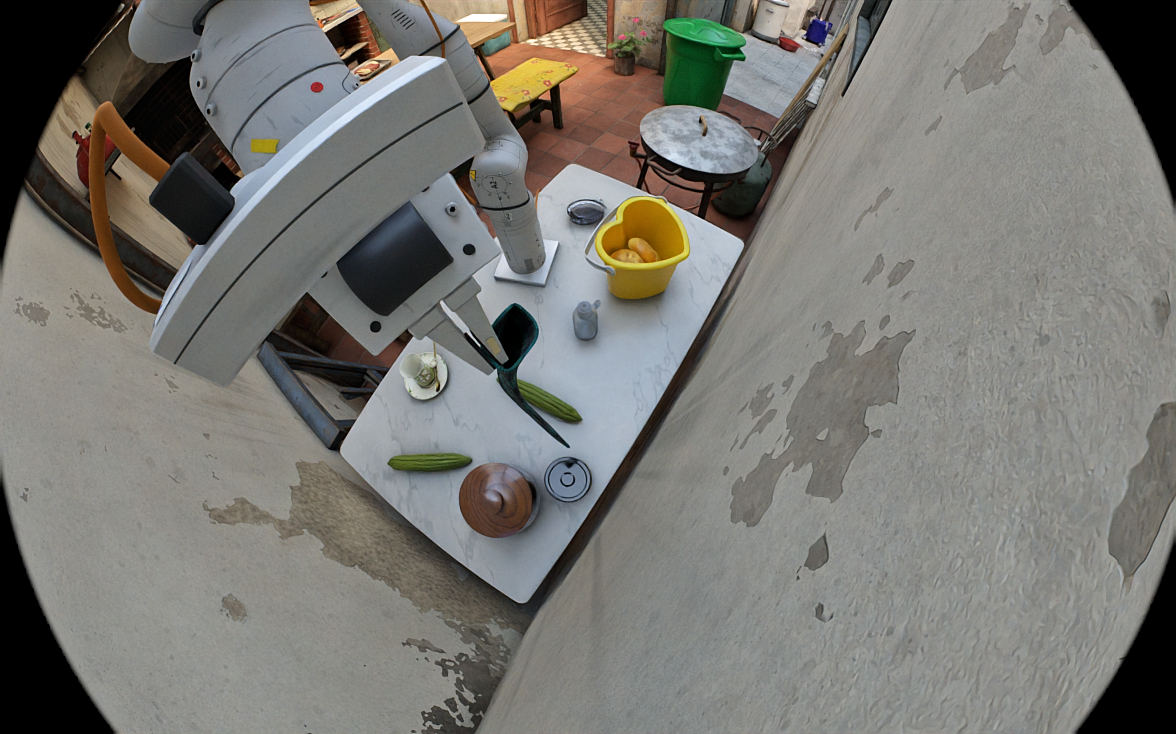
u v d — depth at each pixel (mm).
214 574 188
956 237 62
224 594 181
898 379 72
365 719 180
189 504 224
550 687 178
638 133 2005
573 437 683
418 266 140
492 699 320
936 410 53
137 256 341
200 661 97
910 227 92
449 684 307
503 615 572
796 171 719
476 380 718
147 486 173
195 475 268
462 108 55
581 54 2437
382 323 159
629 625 151
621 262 615
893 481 57
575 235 825
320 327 1444
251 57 55
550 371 723
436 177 64
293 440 609
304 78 76
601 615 208
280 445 544
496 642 467
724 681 63
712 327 885
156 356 329
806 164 558
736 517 128
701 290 778
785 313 232
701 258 805
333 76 87
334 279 134
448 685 304
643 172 1320
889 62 171
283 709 126
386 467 661
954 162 67
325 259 59
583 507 643
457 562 680
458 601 527
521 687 246
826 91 911
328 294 136
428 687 281
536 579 600
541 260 764
